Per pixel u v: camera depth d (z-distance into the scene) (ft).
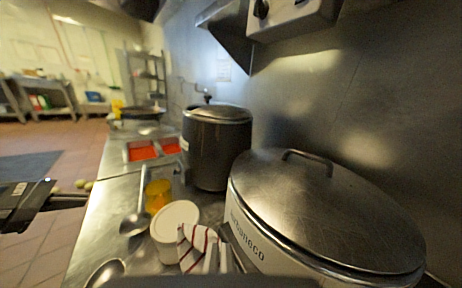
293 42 1.916
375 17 1.336
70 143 8.456
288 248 0.705
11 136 8.625
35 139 8.532
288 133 2.133
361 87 1.439
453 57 1.089
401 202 1.350
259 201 0.859
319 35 1.673
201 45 4.066
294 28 1.013
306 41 1.788
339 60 1.550
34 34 10.555
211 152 1.638
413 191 1.289
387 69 1.305
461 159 1.113
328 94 1.659
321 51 1.671
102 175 2.145
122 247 1.319
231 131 1.620
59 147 7.966
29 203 0.999
